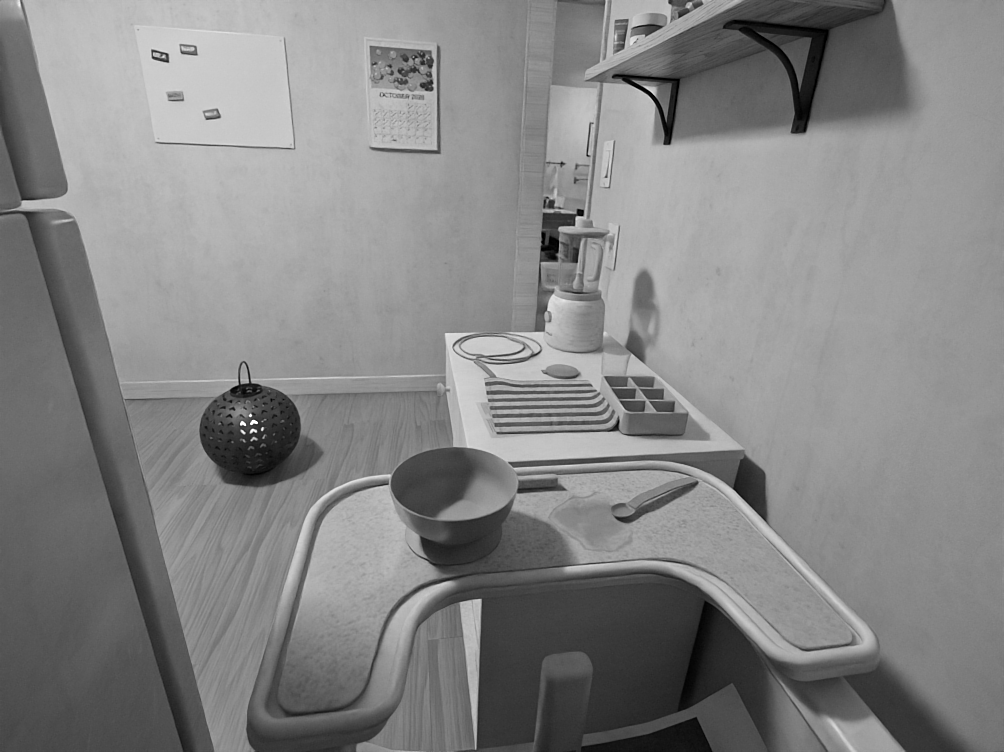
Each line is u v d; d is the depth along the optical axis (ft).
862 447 1.933
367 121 7.284
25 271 1.226
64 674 1.328
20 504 1.195
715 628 2.930
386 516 1.717
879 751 1.161
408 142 7.420
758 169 2.481
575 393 2.997
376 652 1.250
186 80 6.741
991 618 1.504
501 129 7.606
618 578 1.522
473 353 3.593
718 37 2.218
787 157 2.287
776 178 2.359
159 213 7.292
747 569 1.549
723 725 1.664
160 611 1.827
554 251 18.534
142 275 7.558
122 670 1.586
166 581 1.875
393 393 8.799
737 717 1.664
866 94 1.881
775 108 2.355
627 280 4.041
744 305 2.611
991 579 1.502
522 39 7.213
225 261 7.671
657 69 2.925
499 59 7.260
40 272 1.276
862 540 1.941
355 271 8.031
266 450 5.956
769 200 2.409
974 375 1.537
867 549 1.920
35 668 1.228
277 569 4.884
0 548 1.134
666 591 2.766
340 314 8.244
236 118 6.991
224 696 3.702
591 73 3.262
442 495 1.740
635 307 3.905
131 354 7.952
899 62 1.750
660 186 3.468
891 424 1.812
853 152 1.943
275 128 7.110
